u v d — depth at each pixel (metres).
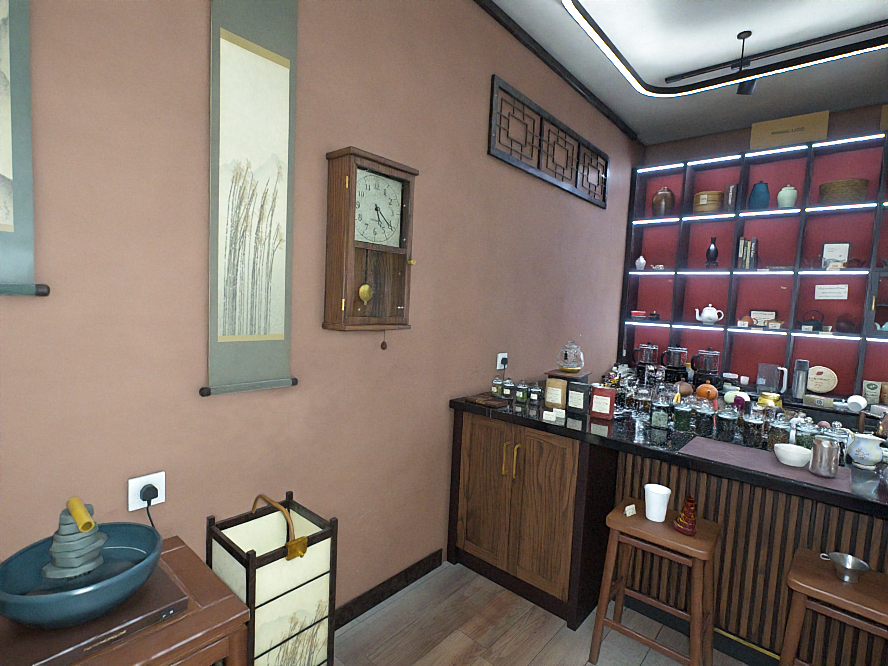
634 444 1.620
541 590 1.965
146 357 1.212
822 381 3.073
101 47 1.083
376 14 1.675
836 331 3.121
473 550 2.171
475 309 2.293
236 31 1.300
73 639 0.843
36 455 1.059
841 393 3.112
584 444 1.786
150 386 1.225
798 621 1.311
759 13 2.134
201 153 1.269
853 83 2.724
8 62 0.961
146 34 1.148
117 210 1.135
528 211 2.590
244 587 1.180
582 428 1.790
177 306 1.257
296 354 1.550
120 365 1.169
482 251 2.294
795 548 1.619
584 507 1.794
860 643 1.499
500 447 2.058
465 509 2.197
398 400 1.938
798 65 2.146
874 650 1.477
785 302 3.302
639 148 3.825
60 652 0.813
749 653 1.701
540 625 1.862
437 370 2.113
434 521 2.195
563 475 1.856
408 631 1.793
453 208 2.097
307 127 1.506
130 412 1.195
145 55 1.150
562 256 2.951
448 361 2.168
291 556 1.222
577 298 3.176
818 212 3.087
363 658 1.649
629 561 1.827
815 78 2.688
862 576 1.344
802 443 1.557
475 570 2.204
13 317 1.009
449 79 2.000
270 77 1.385
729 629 1.746
